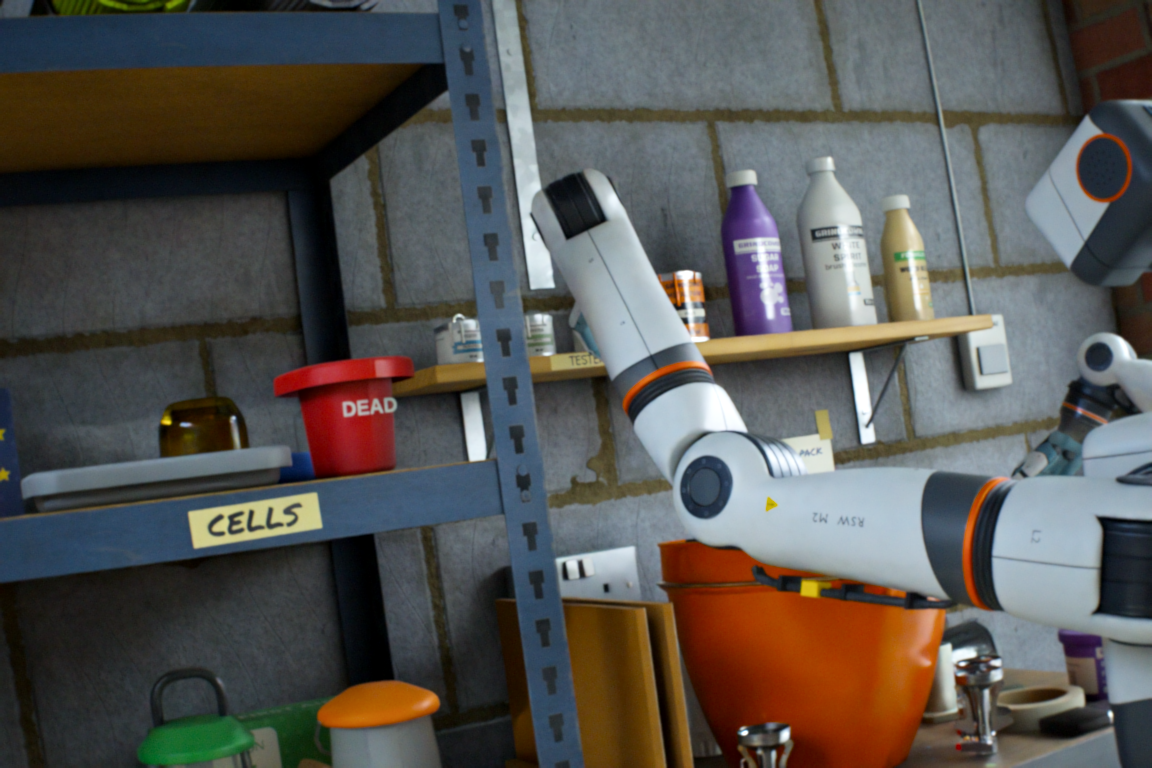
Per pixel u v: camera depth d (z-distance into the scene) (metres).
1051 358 1.987
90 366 1.405
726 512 1.051
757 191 1.786
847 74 1.874
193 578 1.429
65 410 1.389
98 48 0.991
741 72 1.796
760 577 1.061
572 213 1.225
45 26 0.975
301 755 1.349
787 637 1.296
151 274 1.442
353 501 1.042
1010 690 1.527
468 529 1.568
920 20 1.947
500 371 1.102
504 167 1.634
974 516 0.917
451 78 1.110
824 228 1.685
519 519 1.096
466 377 1.411
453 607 1.550
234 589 1.446
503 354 1.105
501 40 1.647
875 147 1.881
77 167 1.402
